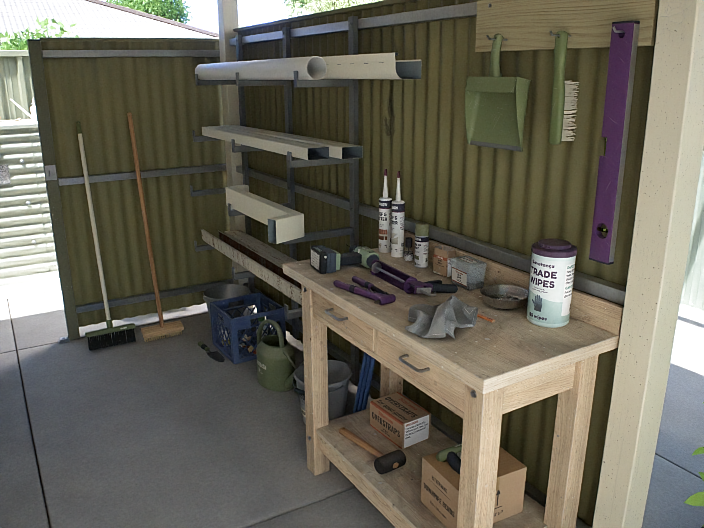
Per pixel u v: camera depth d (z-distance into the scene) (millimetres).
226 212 4233
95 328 4035
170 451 2701
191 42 3834
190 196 4078
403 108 2454
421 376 1763
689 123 1420
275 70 2669
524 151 1962
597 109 1689
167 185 3982
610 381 1798
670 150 1447
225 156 4142
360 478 2210
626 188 1665
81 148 3616
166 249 4099
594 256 1643
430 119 2326
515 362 1525
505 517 1948
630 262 1591
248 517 2290
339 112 2891
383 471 2155
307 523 2259
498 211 2094
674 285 1554
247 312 4295
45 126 3484
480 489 1614
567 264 1675
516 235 2046
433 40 2242
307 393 2460
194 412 3018
